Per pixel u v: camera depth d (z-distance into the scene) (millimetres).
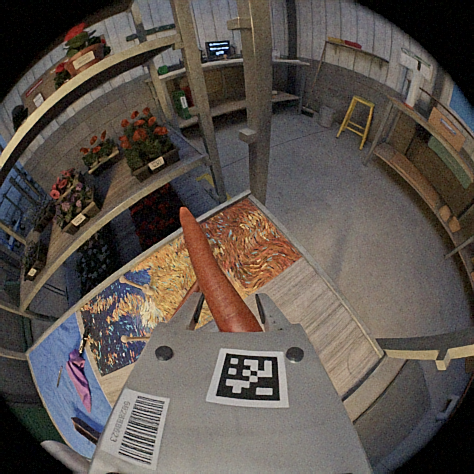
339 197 1200
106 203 510
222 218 419
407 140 1063
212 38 916
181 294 345
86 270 771
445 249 843
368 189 1226
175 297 343
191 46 194
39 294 1052
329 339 275
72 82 108
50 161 1020
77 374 236
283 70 1680
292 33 926
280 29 898
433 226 979
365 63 710
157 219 880
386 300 812
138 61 265
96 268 791
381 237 1011
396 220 1060
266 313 95
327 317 295
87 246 867
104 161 583
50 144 878
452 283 678
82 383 233
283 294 327
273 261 359
